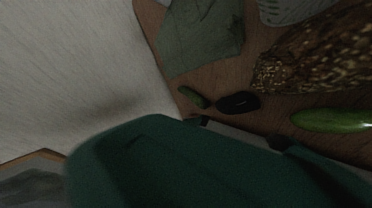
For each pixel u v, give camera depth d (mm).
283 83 107
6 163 215
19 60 194
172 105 514
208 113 317
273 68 105
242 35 126
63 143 277
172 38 226
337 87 84
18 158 225
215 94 236
